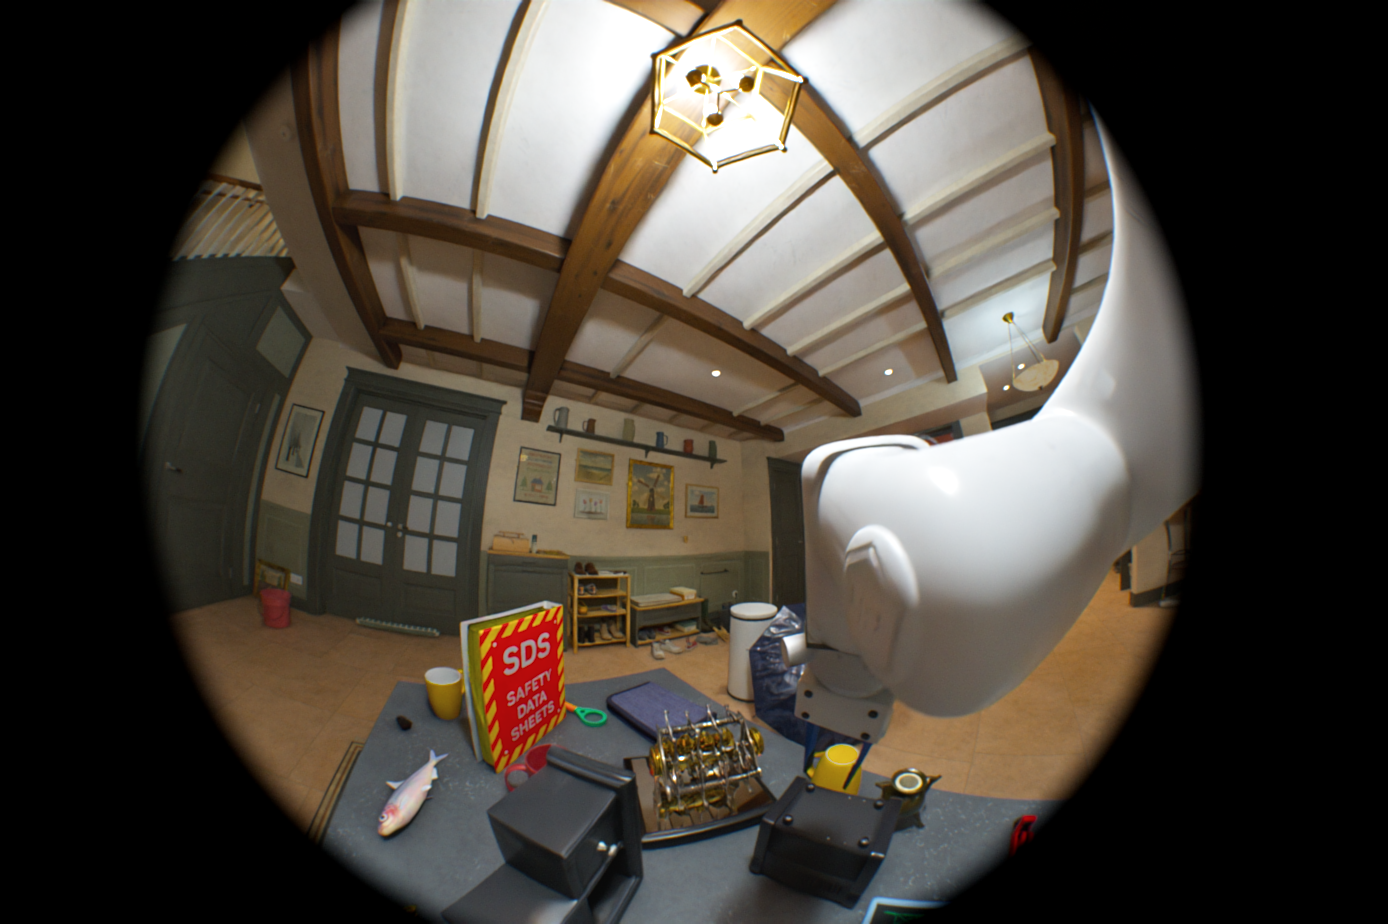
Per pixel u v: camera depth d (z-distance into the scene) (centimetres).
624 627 277.7
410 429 221.3
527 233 120.0
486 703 29.4
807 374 245.5
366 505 179.0
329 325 146.5
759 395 321.6
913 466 5.5
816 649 12.0
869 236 115.5
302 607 98.9
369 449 191.6
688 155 91.0
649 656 229.5
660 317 198.3
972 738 43.9
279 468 113.8
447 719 33.2
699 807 21.6
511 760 28.1
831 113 60.6
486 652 33.3
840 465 10.6
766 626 164.0
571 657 210.6
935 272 121.0
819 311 184.7
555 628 52.8
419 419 228.9
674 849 14.6
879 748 70.5
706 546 376.6
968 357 197.6
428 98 39.9
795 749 35.1
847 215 108.4
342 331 160.3
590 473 313.3
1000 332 150.6
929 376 241.3
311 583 113.5
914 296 140.1
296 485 125.9
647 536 333.1
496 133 65.8
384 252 107.6
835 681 10.6
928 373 239.6
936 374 234.2
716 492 407.0
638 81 57.5
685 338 227.8
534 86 52.7
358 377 183.4
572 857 6.9
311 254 77.7
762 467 416.1
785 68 21.9
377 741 17.3
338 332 159.5
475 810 14.4
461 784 18.4
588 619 266.5
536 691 41.5
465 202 97.9
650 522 338.6
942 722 66.6
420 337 179.8
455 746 26.6
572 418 318.8
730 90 30.4
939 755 46.8
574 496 297.6
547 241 126.1
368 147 45.0
